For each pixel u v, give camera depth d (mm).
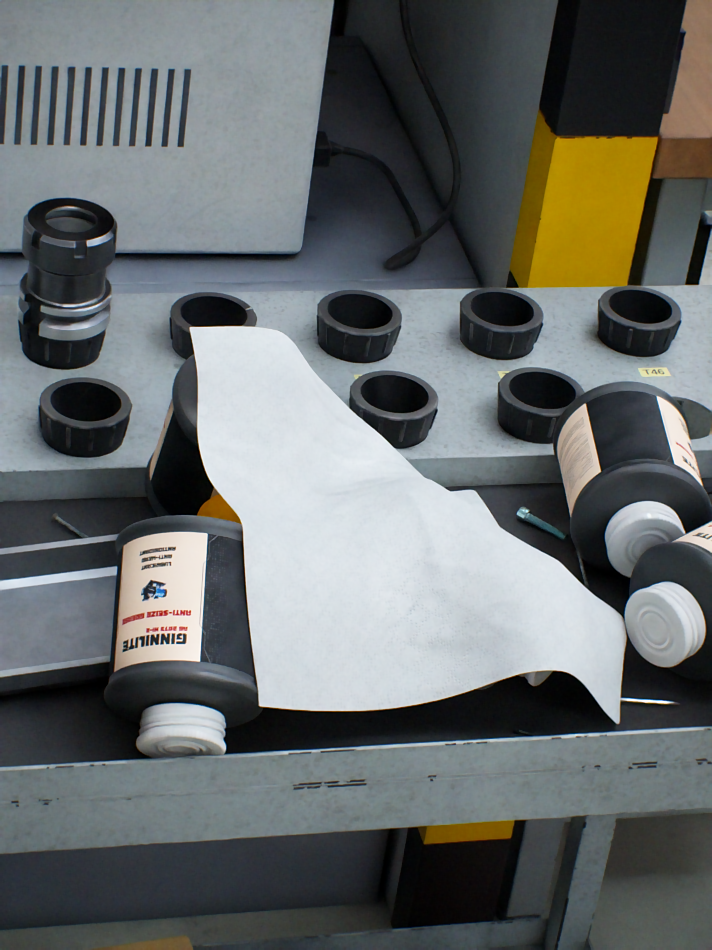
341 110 2541
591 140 2147
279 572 1573
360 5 2697
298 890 2672
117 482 1775
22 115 2175
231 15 2158
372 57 2660
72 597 1682
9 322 1937
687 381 1983
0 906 2596
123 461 1816
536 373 1920
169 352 1931
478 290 2000
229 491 1609
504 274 2280
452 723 1634
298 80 2203
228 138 2222
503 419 1900
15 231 2235
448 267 2331
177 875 2624
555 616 1609
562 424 1810
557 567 1634
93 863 2590
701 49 2300
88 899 2616
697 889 2781
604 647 1645
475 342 1974
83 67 2160
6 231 2234
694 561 1649
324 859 2656
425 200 2421
